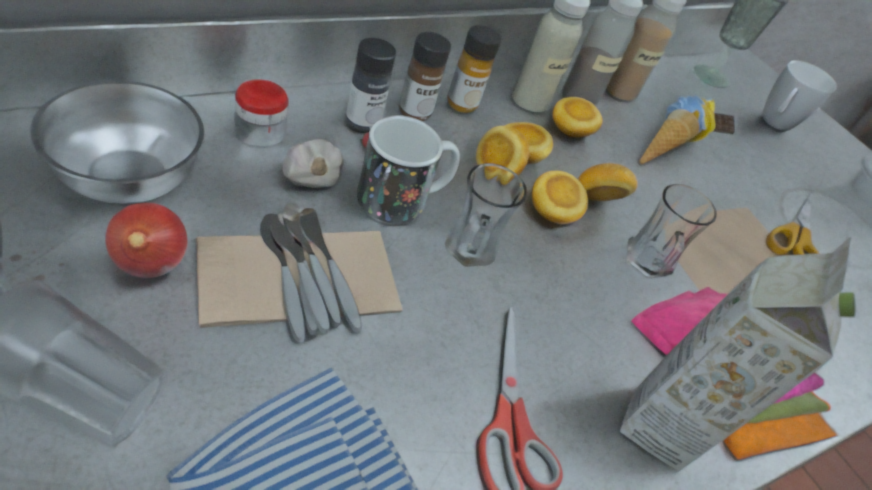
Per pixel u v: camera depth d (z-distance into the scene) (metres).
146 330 0.587
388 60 0.770
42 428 0.510
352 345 0.629
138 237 0.562
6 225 0.625
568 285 0.754
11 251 0.608
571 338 0.702
